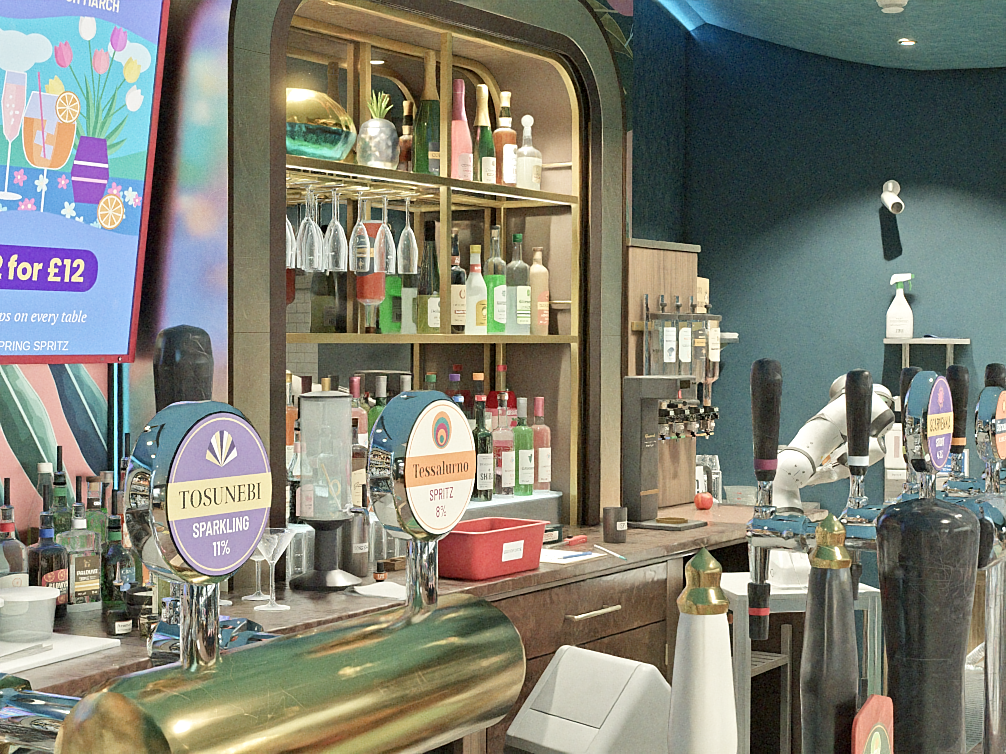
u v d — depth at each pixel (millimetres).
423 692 772
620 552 4642
